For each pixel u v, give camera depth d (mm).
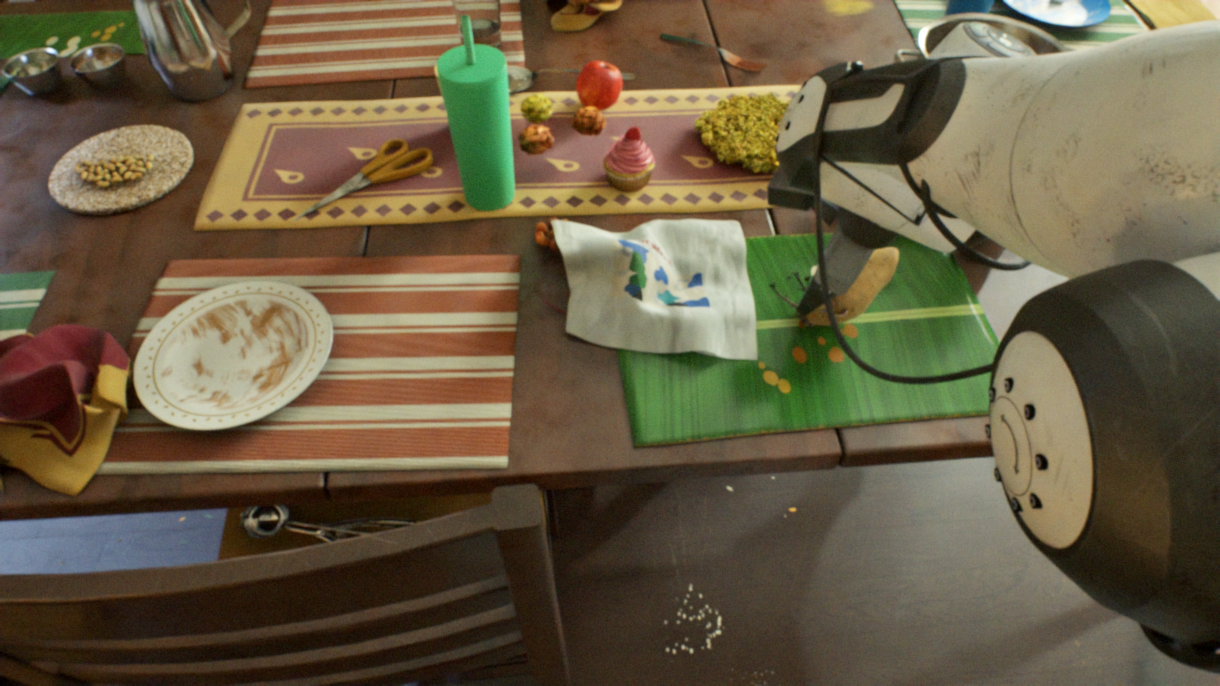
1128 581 214
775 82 1179
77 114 1108
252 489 733
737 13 1310
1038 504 232
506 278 908
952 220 568
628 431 780
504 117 890
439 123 1098
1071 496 220
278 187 1007
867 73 491
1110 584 221
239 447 759
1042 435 226
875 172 563
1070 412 218
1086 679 1362
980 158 375
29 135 1076
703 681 1356
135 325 858
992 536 1536
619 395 807
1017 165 343
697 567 1489
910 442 776
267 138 1072
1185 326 204
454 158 1049
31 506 719
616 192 1008
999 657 1386
